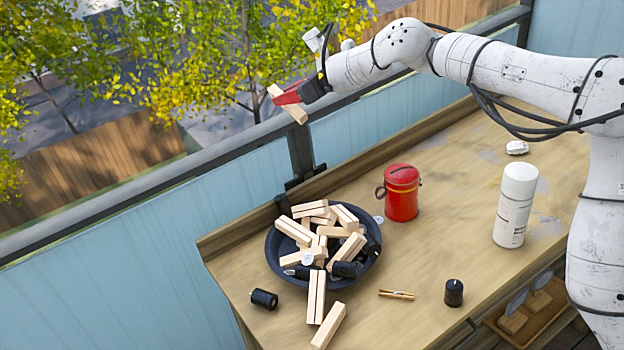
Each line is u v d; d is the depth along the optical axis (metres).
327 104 1.147
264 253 1.098
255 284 1.028
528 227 1.061
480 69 0.645
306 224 1.108
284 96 0.938
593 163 0.603
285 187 1.219
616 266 0.544
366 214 1.102
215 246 1.090
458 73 0.679
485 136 1.354
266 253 1.043
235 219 1.100
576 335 1.747
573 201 1.108
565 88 0.551
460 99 1.399
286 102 0.946
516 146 1.256
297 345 0.898
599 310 0.561
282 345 0.902
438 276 0.985
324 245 1.022
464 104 1.410
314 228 1.141
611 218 0.556
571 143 1.280
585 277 0.566
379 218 1.141
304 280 0.975
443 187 1.203
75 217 0.911
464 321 0.986
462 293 0.901
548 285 1.637
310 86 0.875
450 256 1.023
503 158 1.266
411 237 1.081
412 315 0.919
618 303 0.548
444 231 1.083
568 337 1.745
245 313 0.971
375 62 0.776
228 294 1.016
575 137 1.299
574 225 0.593
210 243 1.076
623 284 0.543
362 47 0.808
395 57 0.743
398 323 0.909
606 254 0.547
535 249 1.010
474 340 1.513
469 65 0.658
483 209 1.123
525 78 0.590
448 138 1.369
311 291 0.931
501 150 1.294
